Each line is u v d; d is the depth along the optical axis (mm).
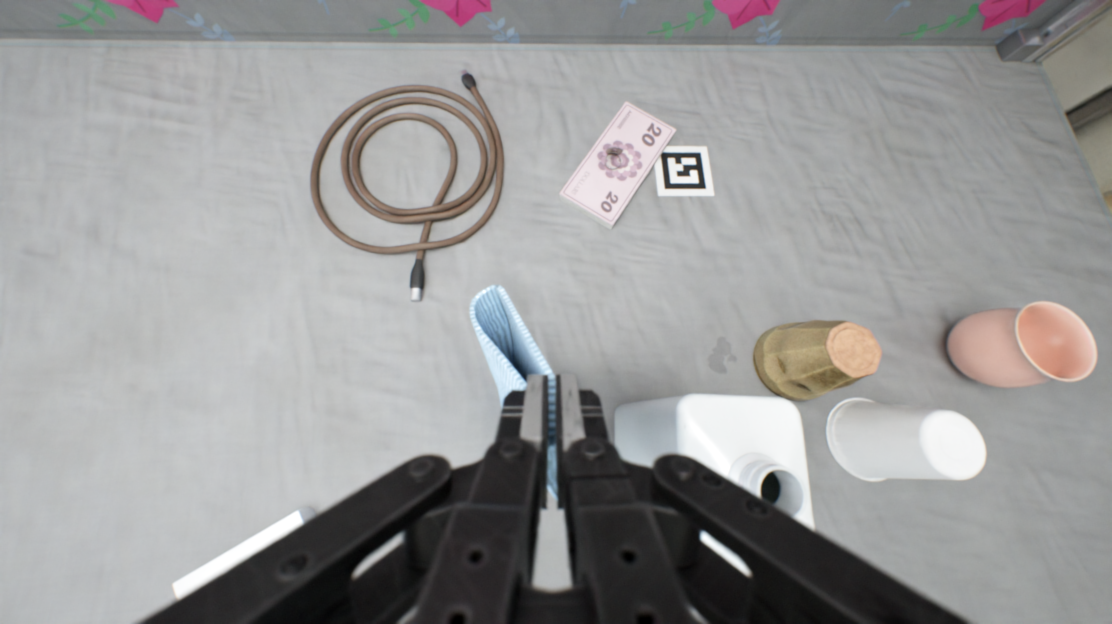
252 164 438
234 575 61
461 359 396
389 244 423
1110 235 481
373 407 379
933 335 433
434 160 452
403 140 457
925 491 390
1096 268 467
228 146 442
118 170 426
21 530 337
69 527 340
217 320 392
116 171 426
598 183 444
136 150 434
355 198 427
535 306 415
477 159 456
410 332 400
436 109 470
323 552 65
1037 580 375
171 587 333
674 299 426
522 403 118
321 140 442
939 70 533
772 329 411
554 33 492
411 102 465
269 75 469
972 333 390
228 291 400
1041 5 497
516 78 489
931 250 461
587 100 487
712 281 434
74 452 355
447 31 481
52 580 330
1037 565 378
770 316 428
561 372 399
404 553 84
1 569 330
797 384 371
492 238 432
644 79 500
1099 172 1297
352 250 419
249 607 56
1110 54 1196
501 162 448
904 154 494
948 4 487
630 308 421
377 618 73
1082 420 418
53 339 378
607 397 395
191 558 339
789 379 372
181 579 314
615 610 51
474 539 61
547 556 356
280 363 385
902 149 496
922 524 382
